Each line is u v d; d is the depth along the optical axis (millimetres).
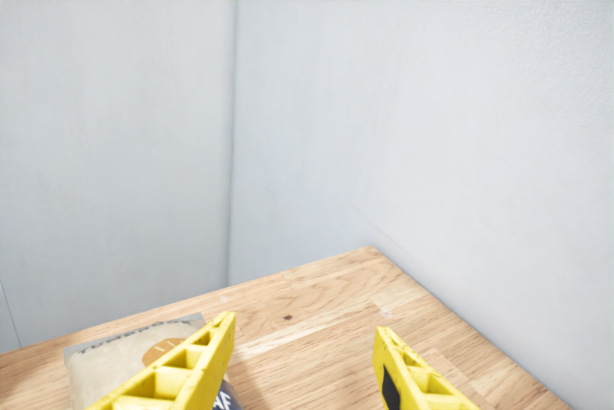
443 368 408
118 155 826
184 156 901
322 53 611
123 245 921
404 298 494
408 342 434
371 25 519
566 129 350
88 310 950
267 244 881
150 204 910
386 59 508
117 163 832
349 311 466
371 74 534
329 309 465
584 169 343
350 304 476
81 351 324
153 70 787
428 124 471
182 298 1079
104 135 795
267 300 468
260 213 883
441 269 492
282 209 798
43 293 875
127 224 904
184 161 906
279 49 708
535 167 377
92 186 827
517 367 417
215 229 1033
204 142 910
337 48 581
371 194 575
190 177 931
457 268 472
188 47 802
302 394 368
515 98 382
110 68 748
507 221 410
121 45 740
